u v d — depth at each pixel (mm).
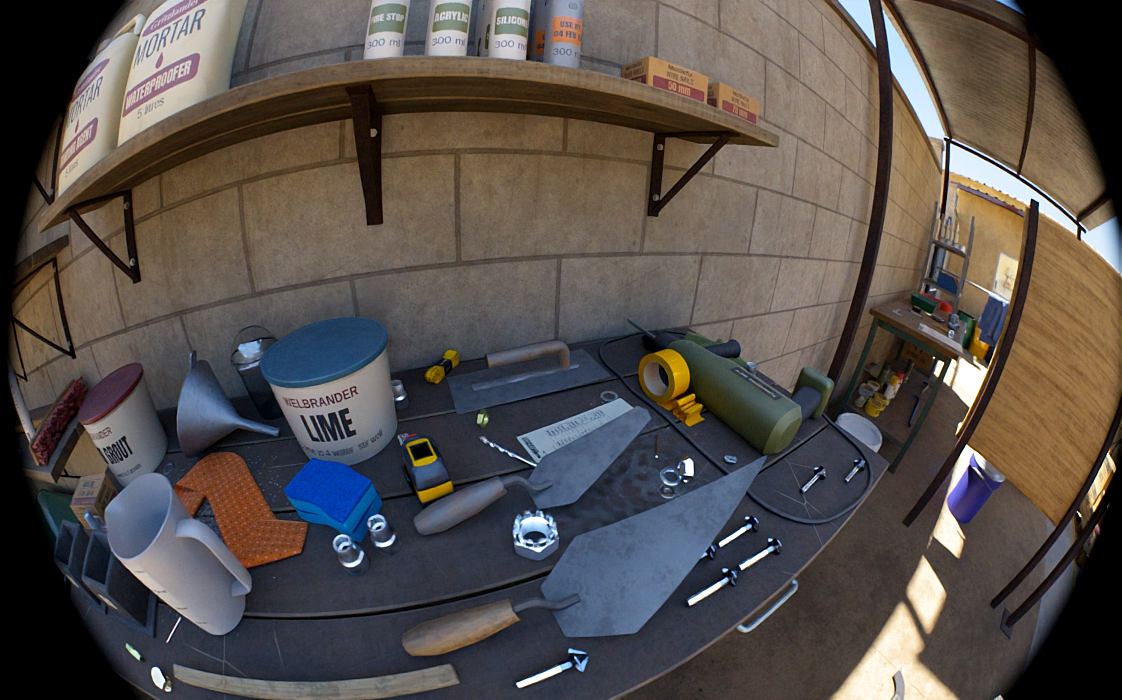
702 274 908
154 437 279
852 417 1510
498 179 593
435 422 516
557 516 380
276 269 475
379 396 424
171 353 395
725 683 660
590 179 666
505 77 325
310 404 344
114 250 234
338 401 364
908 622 600
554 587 289
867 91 929
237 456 363
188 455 296
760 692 598
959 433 852
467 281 654
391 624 232
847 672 543
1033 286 441
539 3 345
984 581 499
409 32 396
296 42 308
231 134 278
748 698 589
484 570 308
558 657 228
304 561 264
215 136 254
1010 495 839
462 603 269
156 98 116
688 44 595
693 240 845
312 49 331
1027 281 461
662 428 546
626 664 221
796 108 803
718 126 484
